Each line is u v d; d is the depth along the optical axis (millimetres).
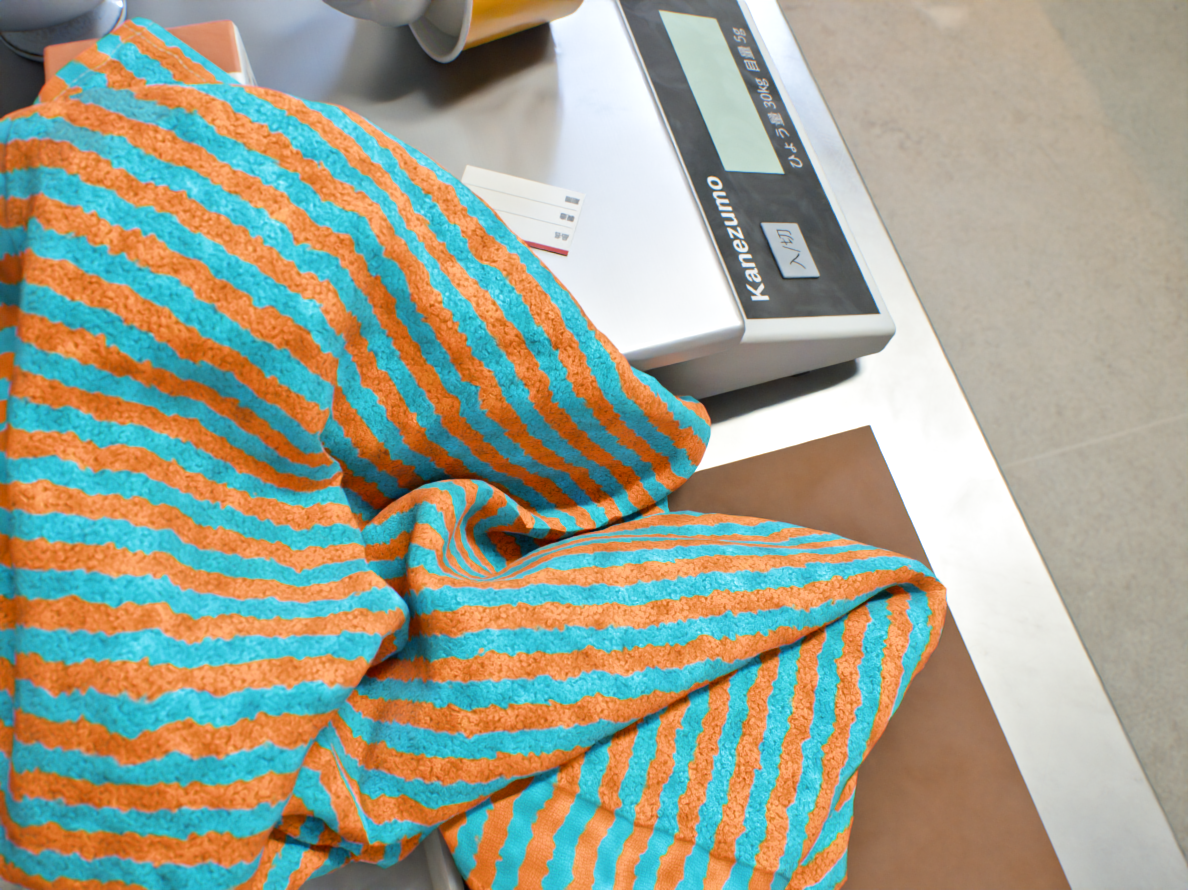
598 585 361
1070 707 431
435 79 413
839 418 477
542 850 340
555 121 409
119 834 278
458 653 331
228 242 293
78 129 294
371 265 317
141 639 277
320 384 312
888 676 386
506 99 412
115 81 321
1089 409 1457
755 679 384
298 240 303
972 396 1452
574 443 386
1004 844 405
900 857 400
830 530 452
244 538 323
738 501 454
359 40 418
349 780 340
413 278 324
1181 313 1533
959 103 1664
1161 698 1299
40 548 279
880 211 1568
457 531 389
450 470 388
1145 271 1559
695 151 453
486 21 376
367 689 371
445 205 338
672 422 390
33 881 287
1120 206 1604
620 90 418
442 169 345
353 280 313
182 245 289
